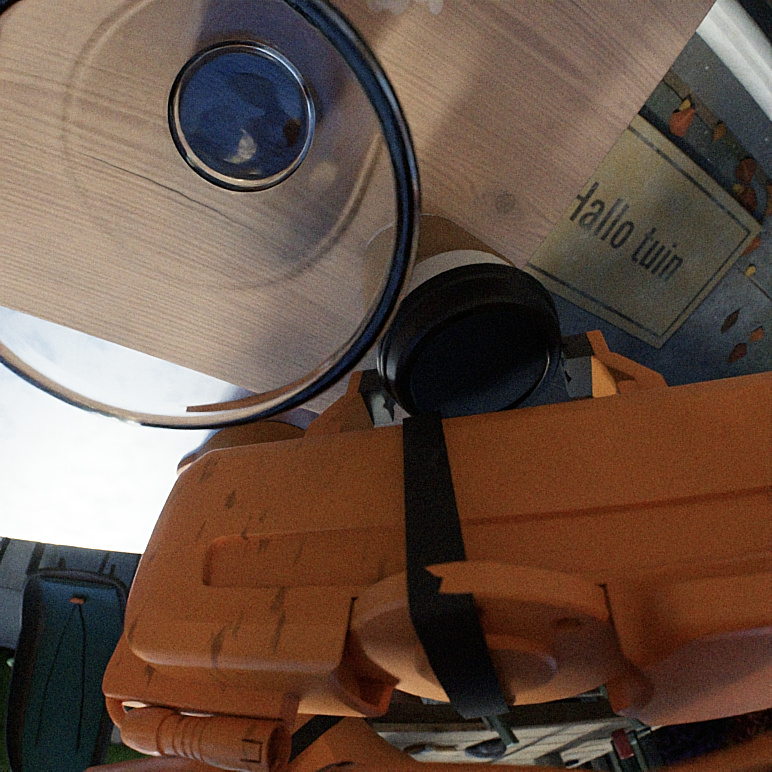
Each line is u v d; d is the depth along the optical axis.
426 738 1.239
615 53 0.194
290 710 0.104
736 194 1.156
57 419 0.443
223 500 0.141
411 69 0.190
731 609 0.068
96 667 1.339
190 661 0.103
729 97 0.996
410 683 0.113
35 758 1.098
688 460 0.104
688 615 0.070
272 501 0.134
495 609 0.084
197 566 0.123
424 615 0.082
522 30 0.185
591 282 1.252
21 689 1.211
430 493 0.109
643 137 1.027
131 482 0.508
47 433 0.452
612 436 0.116
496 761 1.616
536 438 0.124
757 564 0.079
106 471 0.494
